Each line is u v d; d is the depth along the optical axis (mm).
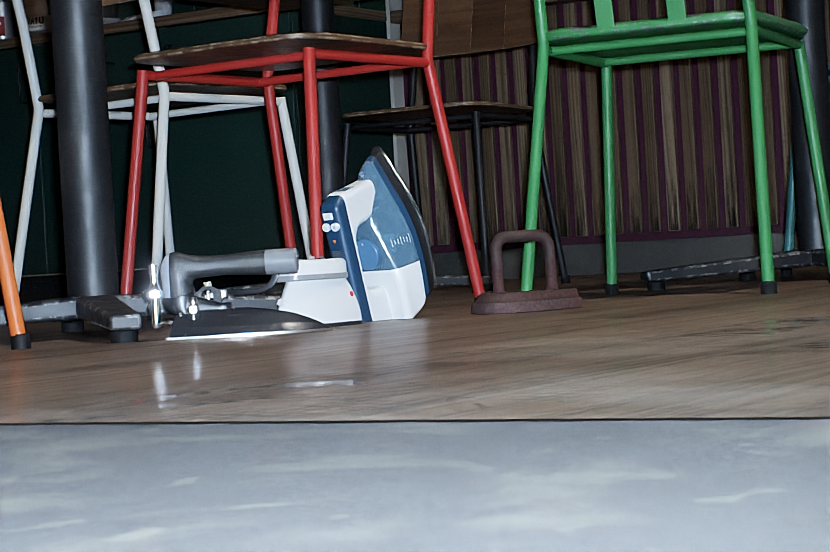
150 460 870
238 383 1509
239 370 1700
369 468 783
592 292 3892
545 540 561
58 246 6782
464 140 6673
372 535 592
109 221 2887
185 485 760
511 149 6565
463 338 2088
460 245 6698
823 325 1909
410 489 704
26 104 6822
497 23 5117
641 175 6338
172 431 1021
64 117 2874
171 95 3775
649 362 1473
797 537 540
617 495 653
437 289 5319
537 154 3279
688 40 3237
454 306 3430
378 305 2855
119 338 2565
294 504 679
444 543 567
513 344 1887
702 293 3340
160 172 3734
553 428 912
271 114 3621
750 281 4061
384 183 2869
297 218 6257
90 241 2869
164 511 681
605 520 595
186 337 2530
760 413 991
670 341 1770
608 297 3436
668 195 6270
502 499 660
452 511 636
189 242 6486
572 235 6475
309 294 2697
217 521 646
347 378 1491
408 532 594
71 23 2866
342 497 692
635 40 3271
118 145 6626
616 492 661
